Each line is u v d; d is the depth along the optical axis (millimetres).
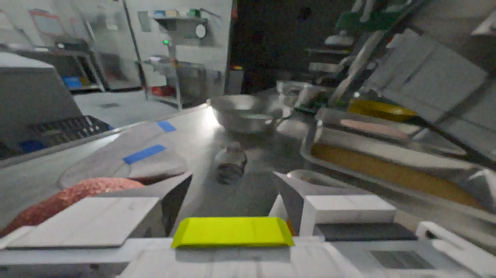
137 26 2682
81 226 57
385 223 70
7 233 105
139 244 51
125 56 2846
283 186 111
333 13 3197
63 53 2292
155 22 2451
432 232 68
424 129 372
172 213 92
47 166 212
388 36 2017
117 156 243
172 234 150
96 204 71
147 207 69
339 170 185
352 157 274
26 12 2196
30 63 1143
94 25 2326
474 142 331
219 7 1873
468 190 224
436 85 549
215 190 204
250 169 250
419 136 376
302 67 4013
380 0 2812
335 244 59
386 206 70
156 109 2463
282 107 396
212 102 381
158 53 2790
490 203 196
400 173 243
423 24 381
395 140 310
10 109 1072
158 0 2217
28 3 2176
